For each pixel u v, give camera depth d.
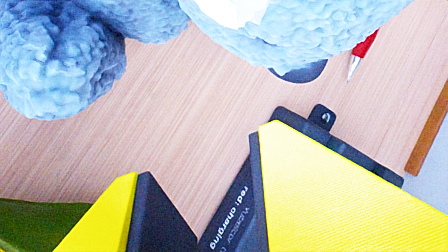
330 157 0.065
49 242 0.205
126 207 0.068
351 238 0.054
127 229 0.066
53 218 0.216
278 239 0.056
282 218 0.059
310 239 0.055
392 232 0.053
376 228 0.054
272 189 0.063
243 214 0.291
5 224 0.199
